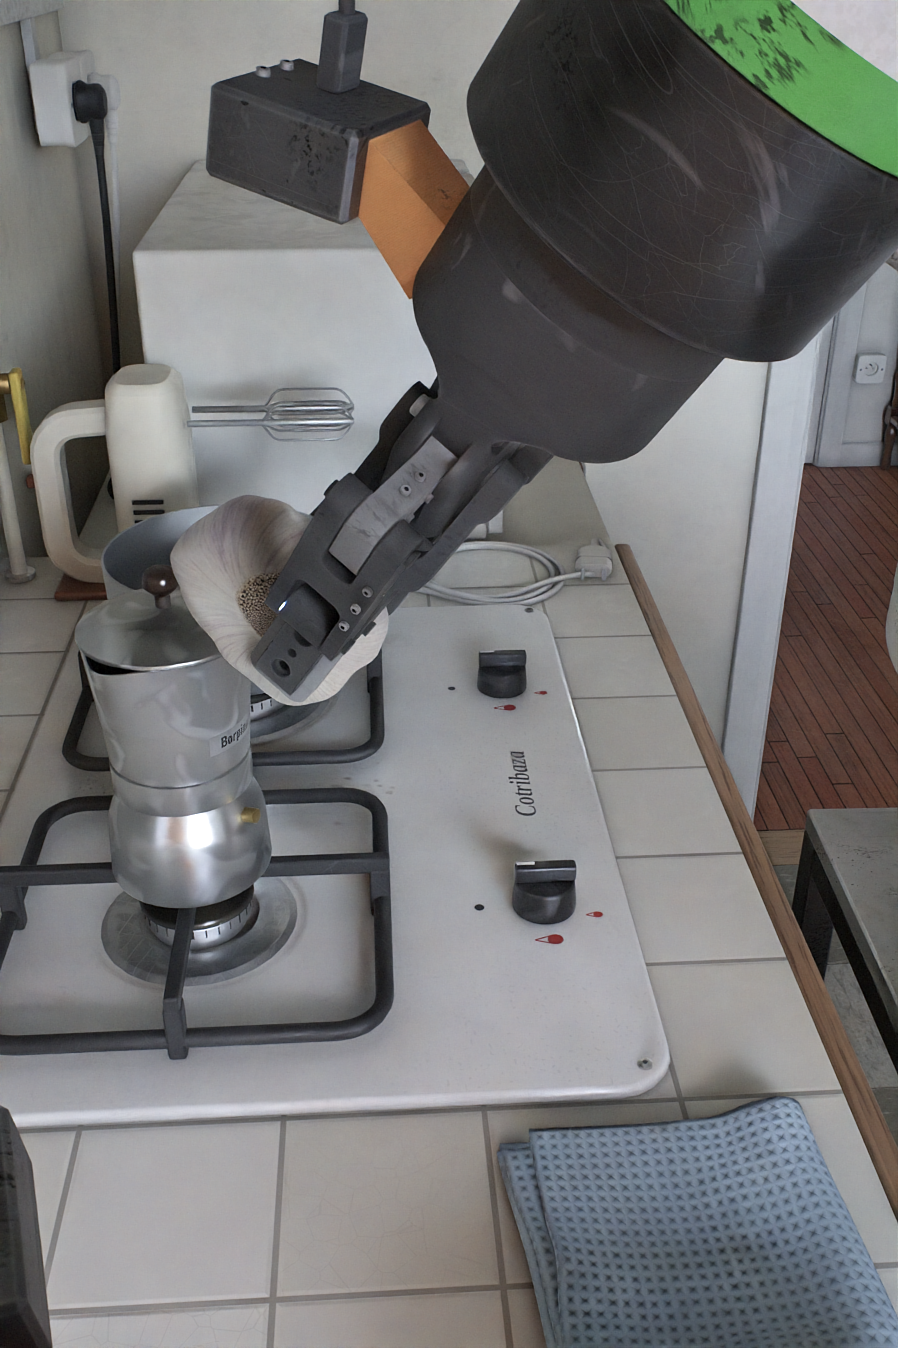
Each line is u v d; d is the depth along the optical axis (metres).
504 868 0.817
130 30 1.570
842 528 3.534
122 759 0.683
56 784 0.896
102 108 1.379
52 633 1.106
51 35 1.521
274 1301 0.569
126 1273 0.581
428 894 0.795
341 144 0.316
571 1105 0.665
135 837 0.702
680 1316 0.553
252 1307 0.567
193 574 0.405
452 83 1.622
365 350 1.204
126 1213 0.608
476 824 0.857
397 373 1.217
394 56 1.603
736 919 0.790
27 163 1.395
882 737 2.621
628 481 1.896
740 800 0.897
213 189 1.419
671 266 0.270
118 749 0.680
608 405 0.312
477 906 0.785
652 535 1.940
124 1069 0.673
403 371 1.216
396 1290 0.574
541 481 1.496
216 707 0.668
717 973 0.749
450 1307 0.567
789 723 2.666
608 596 1.171
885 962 0.756
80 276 1.638
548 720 0.970
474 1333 0.557
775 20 0.234
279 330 1.190
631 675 1.047
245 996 0.719
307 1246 0.593
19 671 1.050
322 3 1.570
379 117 0.326
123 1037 0.671
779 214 0.260
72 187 1.607
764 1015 0.720
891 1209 0.611
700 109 0.249
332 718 0.972
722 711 2.100
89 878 0.750
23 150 1.380
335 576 0.330
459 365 0.315
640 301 0.276
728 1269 0.572
